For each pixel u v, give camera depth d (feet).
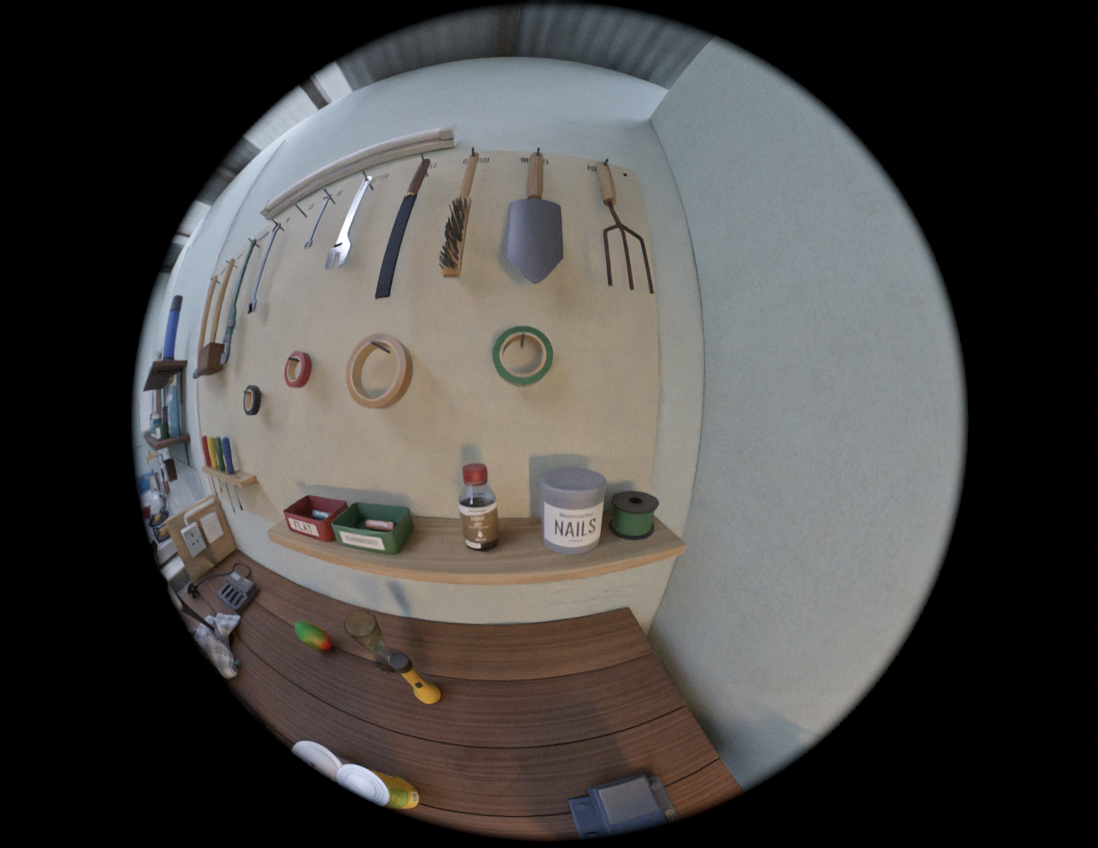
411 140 0.668
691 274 1.227
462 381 1.067
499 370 0.940
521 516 1.201
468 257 0.979
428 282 0.968
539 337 0.963
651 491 1.376
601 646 1.155
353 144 0.604
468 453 1.116
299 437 0.934
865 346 0.303
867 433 0.327
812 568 0.469
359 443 1.016
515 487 1.174
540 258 0.803
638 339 1.166
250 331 0.721
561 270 1.059
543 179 0.951
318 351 0.901
